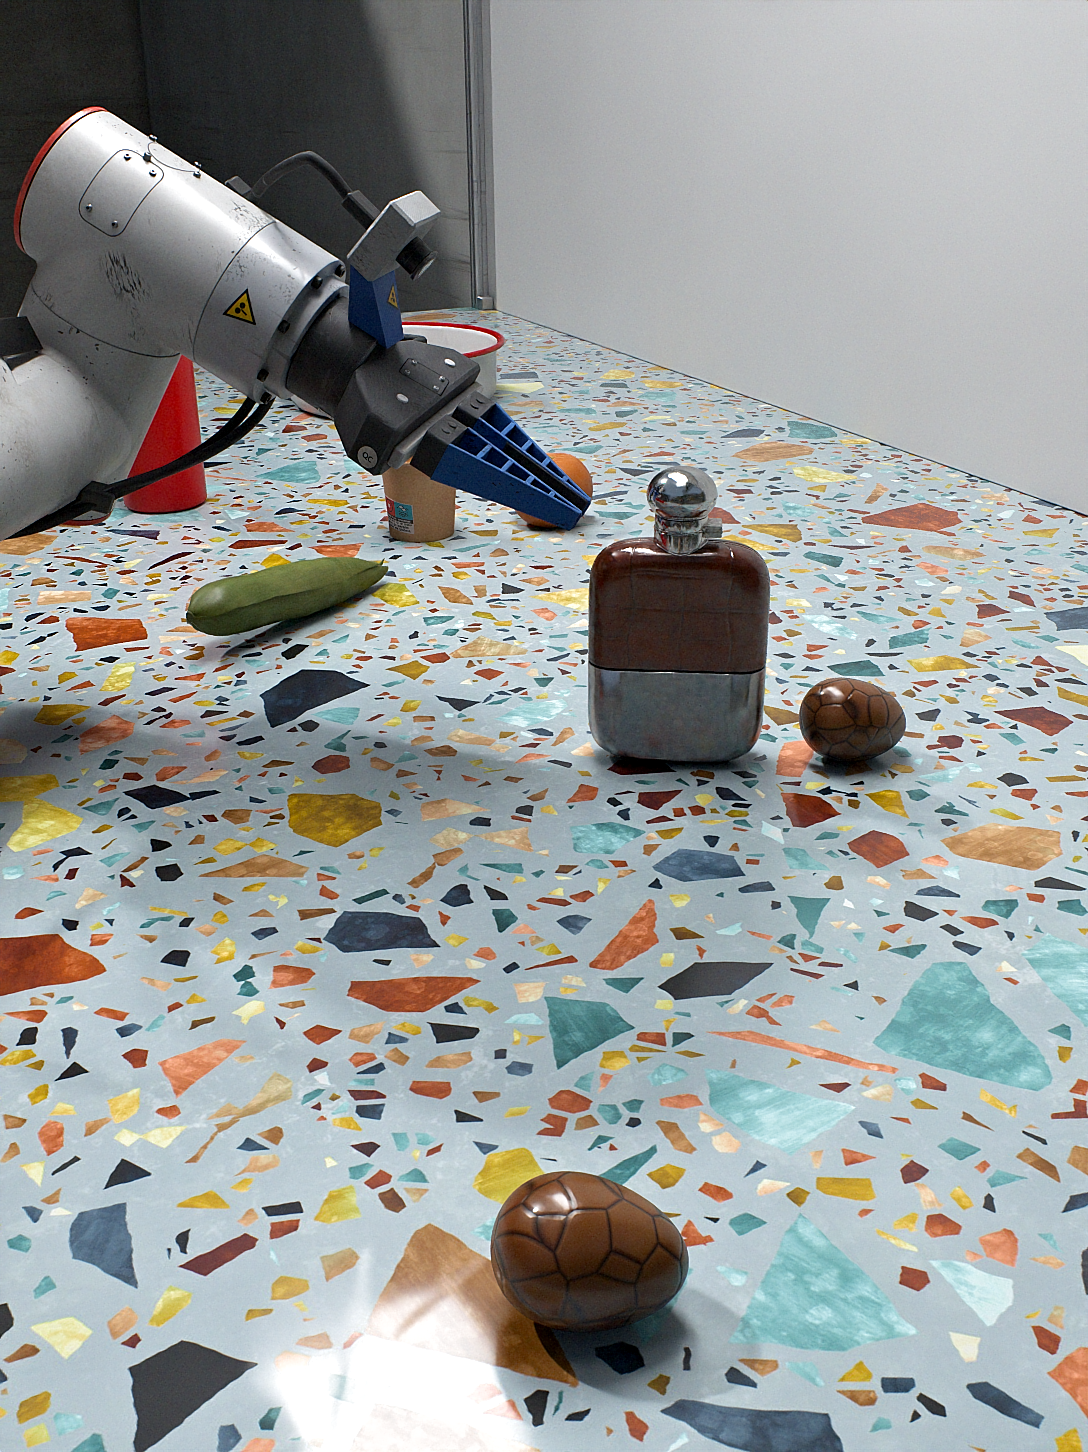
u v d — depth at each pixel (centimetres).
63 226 65.3
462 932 58.5
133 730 76.8
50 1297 41.1
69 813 68.2
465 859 63.9
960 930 58.1
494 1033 52.4
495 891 61.4
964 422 121.6
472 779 71.0
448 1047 51.6
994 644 86.6
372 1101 49.0
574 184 178.1
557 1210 38.4
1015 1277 41.4
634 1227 38.6
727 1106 48.5
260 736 75.9
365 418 63.5
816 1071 50.1
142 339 68.1
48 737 76.1
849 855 63.8
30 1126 47.9
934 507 113.3
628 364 168.7
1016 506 113.4
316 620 91.7
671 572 67.4
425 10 235.9
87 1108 48.7
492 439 69.2
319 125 292.5
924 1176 45.3
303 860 64.0
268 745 74.9
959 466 123.2
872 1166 45.7
